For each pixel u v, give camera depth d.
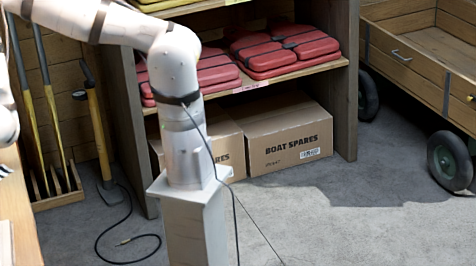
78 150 3.249
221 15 3.183
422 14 3.415
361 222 2.685
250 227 2.728
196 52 1.317
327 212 2.760
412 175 2.920
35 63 2.997
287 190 2.917
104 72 3.010
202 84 2.644
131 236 2.755
